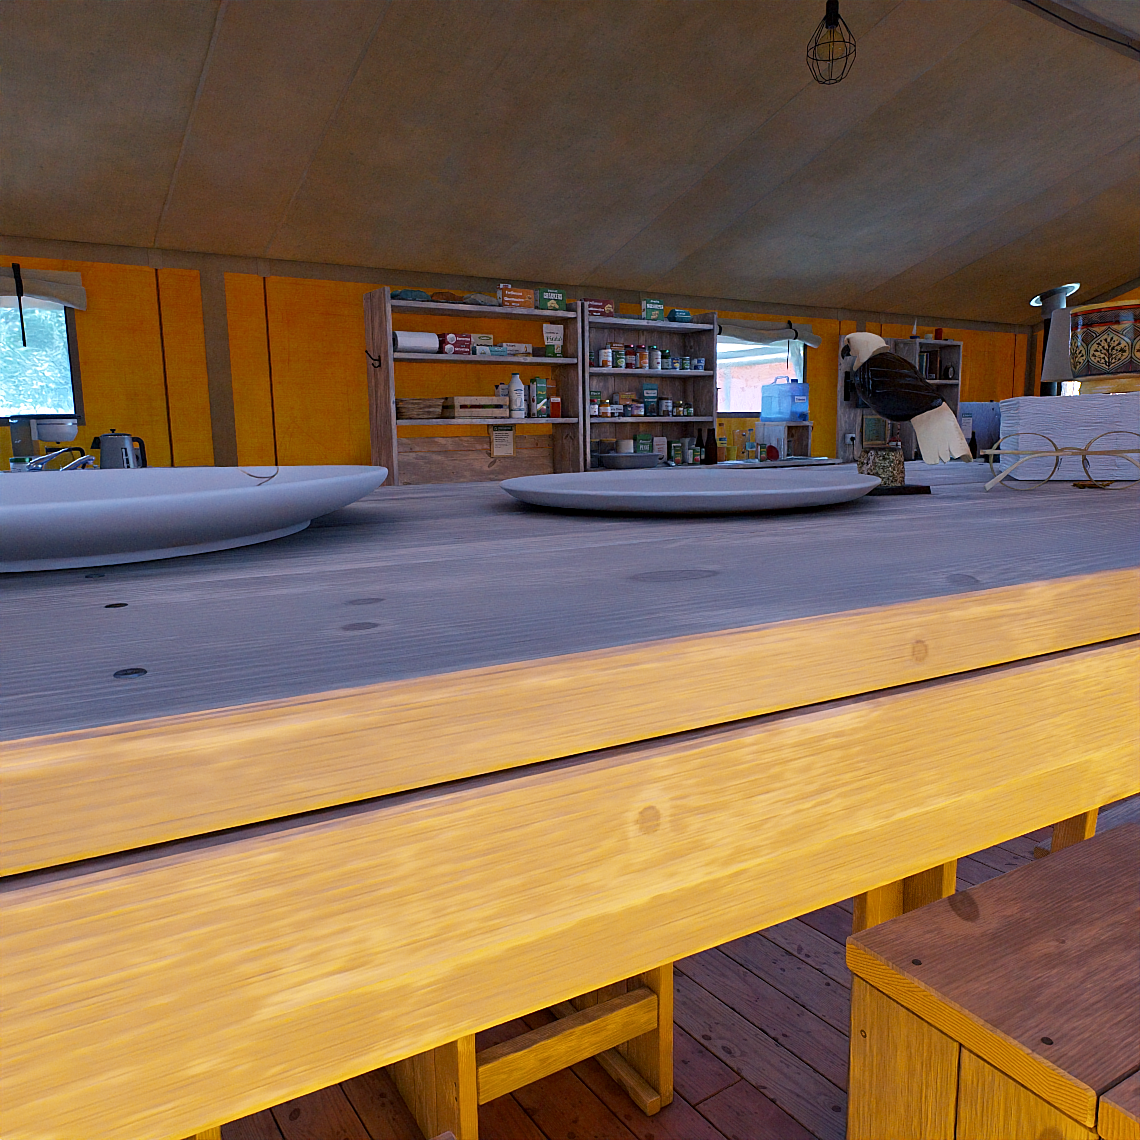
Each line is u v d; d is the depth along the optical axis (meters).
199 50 3.101
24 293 3.915
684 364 5.732
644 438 5.743
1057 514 0.537
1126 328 0.875
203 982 0.195
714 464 5.680
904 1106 0.683
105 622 0.274
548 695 0.228
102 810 0.181
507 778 0.228
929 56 3.975
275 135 3.617
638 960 0.253
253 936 0.199
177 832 0.188
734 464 5.681
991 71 4.155
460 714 0.217
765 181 4.763
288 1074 0.207
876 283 6.546
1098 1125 0.544
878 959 0.687
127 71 3.113
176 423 4.390
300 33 3.114
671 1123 1.501
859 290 6.612
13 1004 0.178
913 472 1.005
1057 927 0.722
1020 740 0.327
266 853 0.198
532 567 0.368
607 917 0.246
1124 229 6.387
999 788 0.325
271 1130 1.500
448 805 0.218
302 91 3.400
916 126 4.482
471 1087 1.327
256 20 3.020
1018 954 0.686
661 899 0.254
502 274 5.220
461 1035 0.229
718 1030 1.728
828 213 5.219
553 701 0.229
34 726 0.178
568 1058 1.417
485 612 0.280
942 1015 0.638
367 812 0.210
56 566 0.382
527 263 5.137
